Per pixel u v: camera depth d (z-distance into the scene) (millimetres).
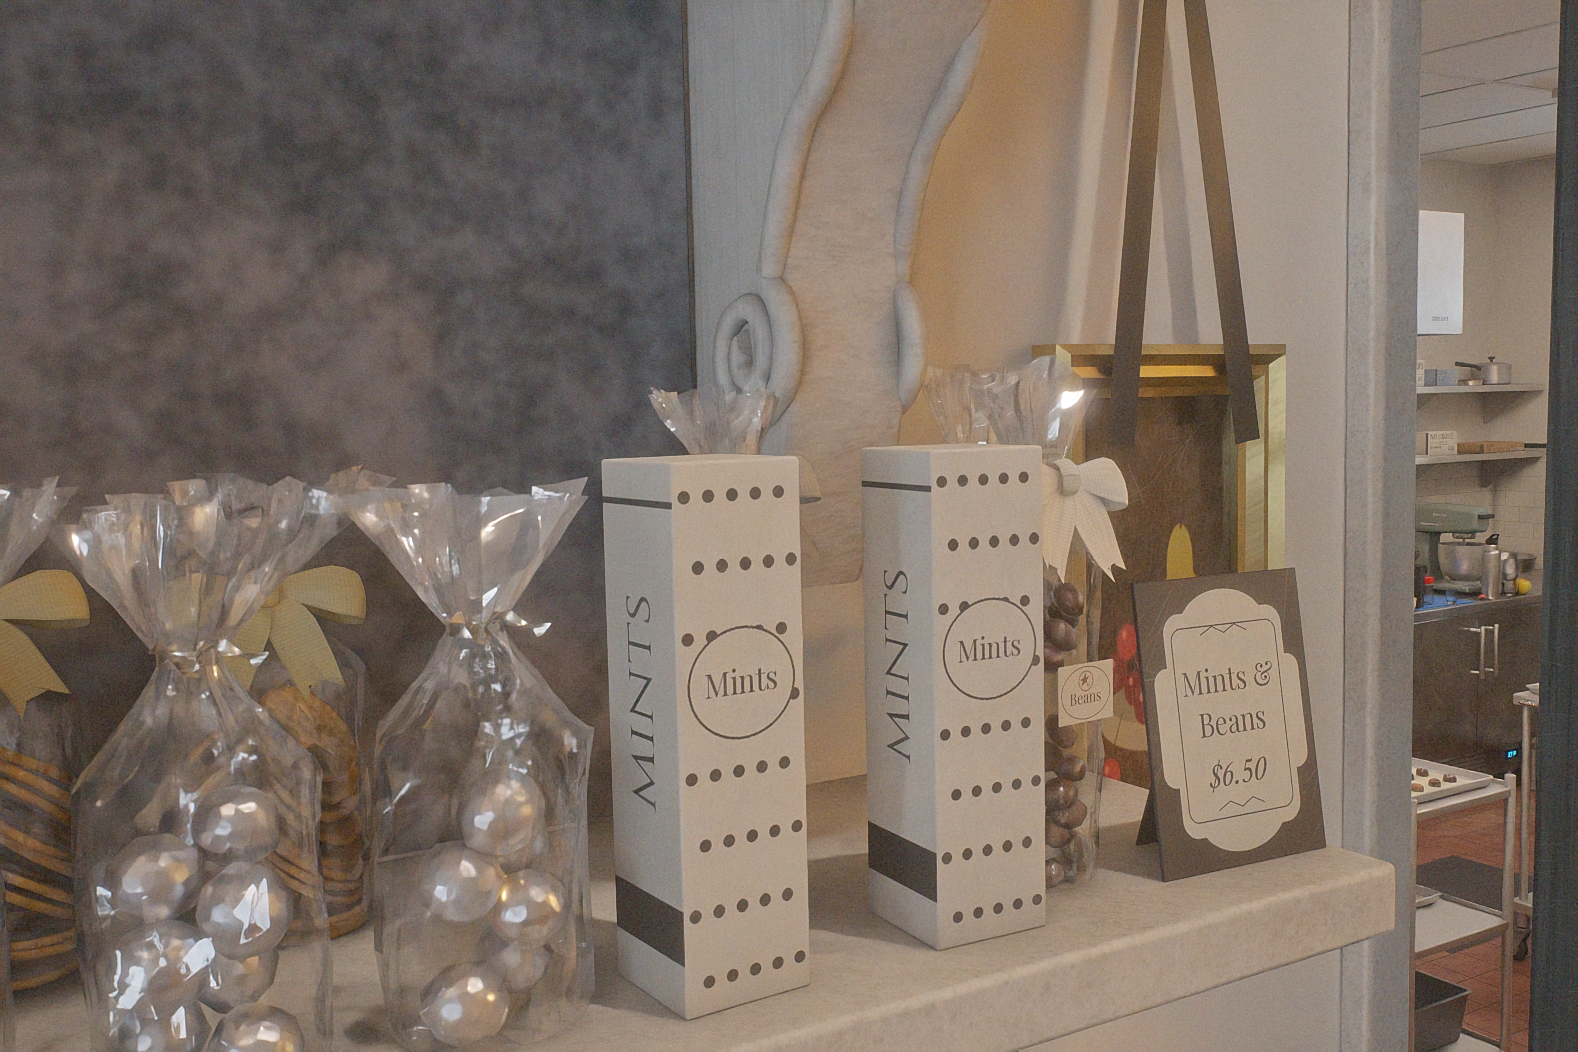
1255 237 781
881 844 477
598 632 590
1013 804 461
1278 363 763
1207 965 477
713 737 404
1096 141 719
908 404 576
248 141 510
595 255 579
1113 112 724
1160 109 740
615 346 586
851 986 426
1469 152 6782
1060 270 712
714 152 583
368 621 542
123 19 488
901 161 555
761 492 408
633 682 417
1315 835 542
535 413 570
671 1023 403
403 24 535
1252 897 493
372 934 477
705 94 587
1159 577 750
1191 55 721
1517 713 6379
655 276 593
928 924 455
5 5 470
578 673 586
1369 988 839
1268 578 544
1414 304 824
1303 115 794
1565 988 753
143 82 492
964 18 516
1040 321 708
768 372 551
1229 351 740
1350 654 832
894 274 571
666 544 396
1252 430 750
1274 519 770
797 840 422
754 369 554
